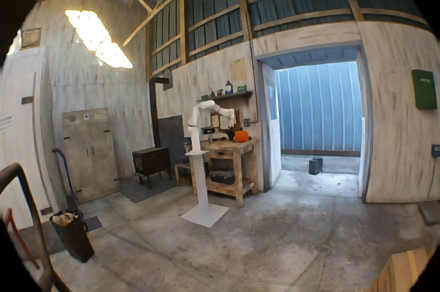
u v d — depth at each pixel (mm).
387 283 318
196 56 3178
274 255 1280
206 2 2778
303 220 1729
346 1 1399
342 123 3866
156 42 3966
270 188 2729
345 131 3848
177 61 3478
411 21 767
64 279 654
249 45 2333
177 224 1917
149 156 3063
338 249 1132
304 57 2657
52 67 2044
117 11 3064
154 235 1675
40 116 1032
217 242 1559
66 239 928
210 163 3067
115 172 2943
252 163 2549
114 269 1055
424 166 1076
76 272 830
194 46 3175
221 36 2751
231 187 2391
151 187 3090
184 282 1037
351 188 2199
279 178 3153
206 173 3182
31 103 873
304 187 2595
